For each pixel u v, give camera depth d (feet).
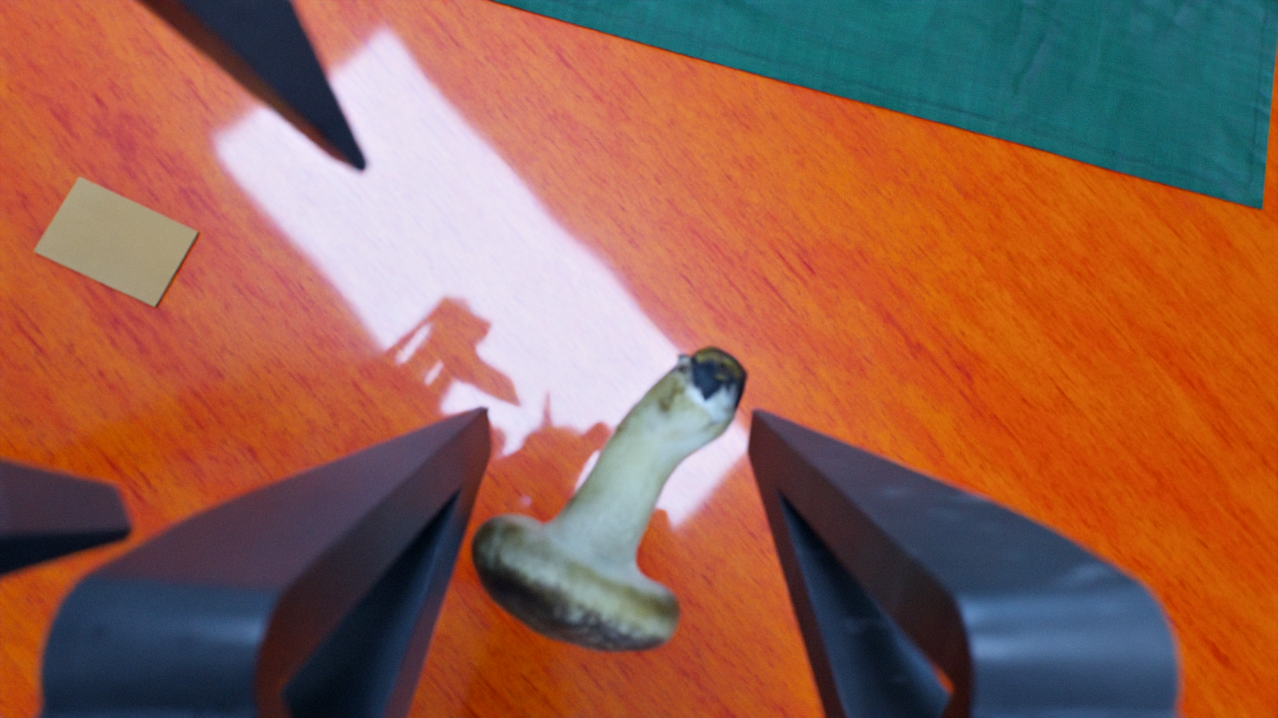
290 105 0.239
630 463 0.442
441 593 0.397
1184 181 1.050
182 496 0.855
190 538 0.265
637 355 0.935
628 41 0.989
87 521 0.256
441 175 0.937
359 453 0.366
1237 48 1.089
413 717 0.852
